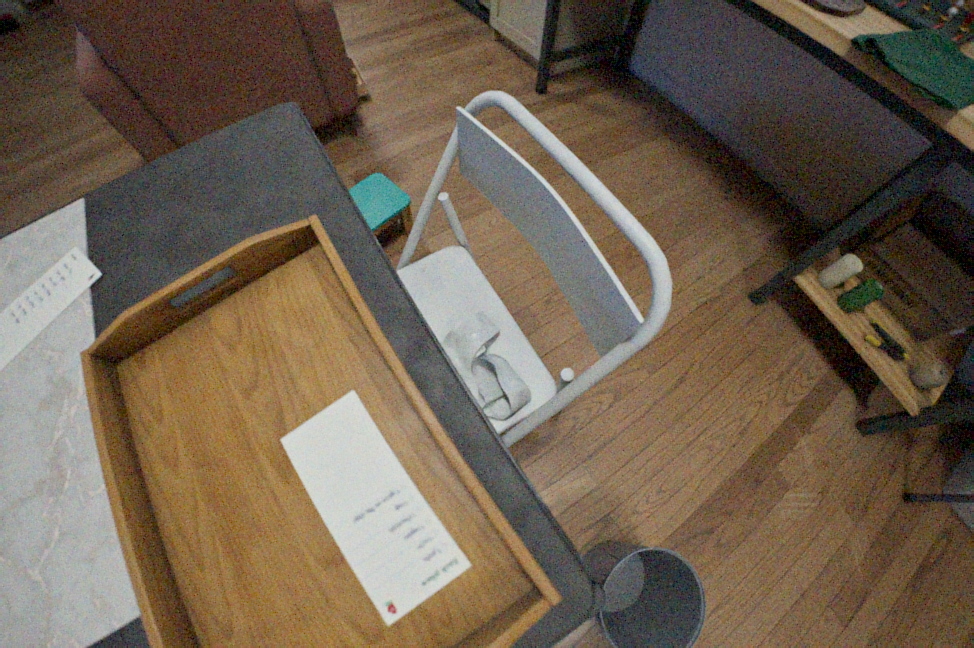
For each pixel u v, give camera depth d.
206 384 0.348
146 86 0.895
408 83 1.703
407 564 0.293
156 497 0.300
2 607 0.255
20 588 0.263
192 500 0.302
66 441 0.320
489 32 1.947
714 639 0.829
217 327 0.374
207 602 0.269
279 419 0.338
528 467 1.015
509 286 1.240
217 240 0.432
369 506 0.311
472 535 0.306
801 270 1.021
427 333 0.391
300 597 0.277
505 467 0.339
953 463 1.023
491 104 0.476
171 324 0.363
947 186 0.961
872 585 0.874
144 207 0.454
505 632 0.238
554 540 0.313
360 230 0.441
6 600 0.258
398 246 1.291
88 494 0.301
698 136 1.627
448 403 0.362
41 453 0.313
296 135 0.513
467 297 0.717
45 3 2.247
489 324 0.664
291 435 0.332
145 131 0.976
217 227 0.440
